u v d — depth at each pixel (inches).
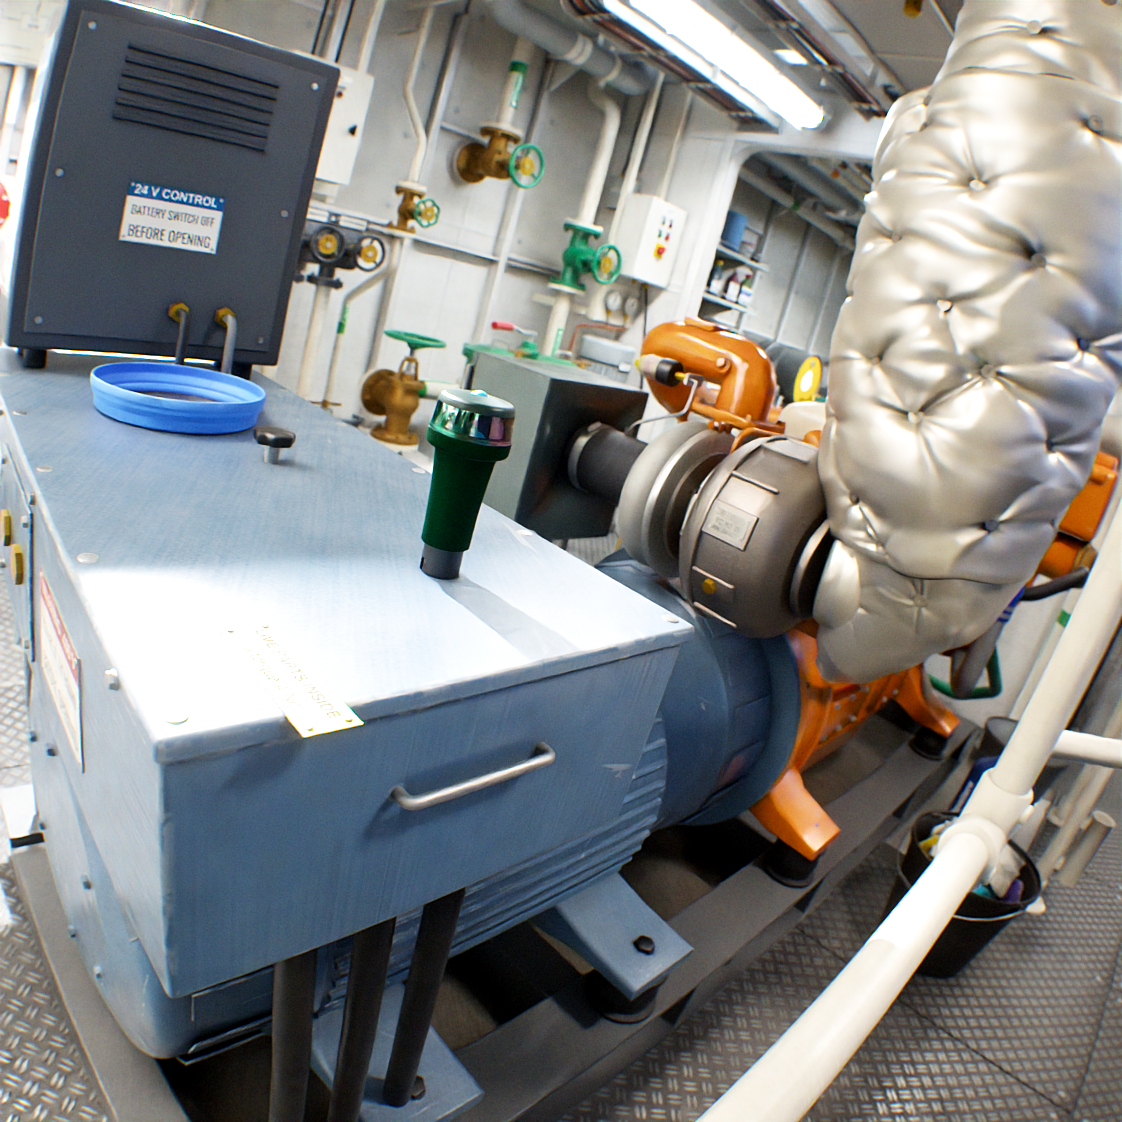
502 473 52.22
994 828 25.63
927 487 32.18
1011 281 28.62
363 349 128.87
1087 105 25.27
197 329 33.91
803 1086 14.07
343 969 27.31
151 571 16.00
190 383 31.37
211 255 32.84
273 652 14.36
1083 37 25.55
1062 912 64.44
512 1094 32.47
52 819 28.53
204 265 32.82
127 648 12.98
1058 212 26.90
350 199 113.89
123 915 20.14
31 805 39.99
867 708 77.45
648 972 37.26
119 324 31.15
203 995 22.45
